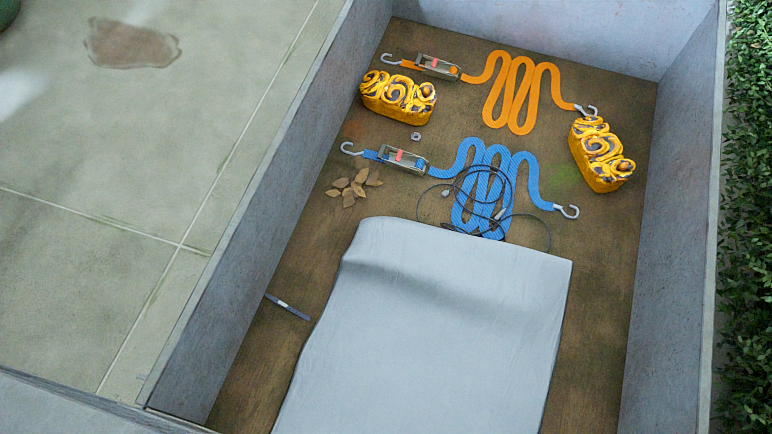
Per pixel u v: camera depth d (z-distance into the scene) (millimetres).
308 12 2149
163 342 1523
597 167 1273
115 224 1695
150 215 1710
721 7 1208
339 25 1154
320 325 1141
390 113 1389
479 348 1128
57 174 1772
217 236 1681
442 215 1283
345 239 1248
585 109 1444
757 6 1850
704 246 934
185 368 885
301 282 1196
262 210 1017
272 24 2114
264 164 985
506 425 1058
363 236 1170
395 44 1538
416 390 1086
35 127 1858
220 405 1071
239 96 1942
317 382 1082
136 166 1794
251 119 1898
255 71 1999
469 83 1477
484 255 1163
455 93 1459
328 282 1197
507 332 1139
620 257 1243
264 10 2149
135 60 2010
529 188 1320
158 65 2001
